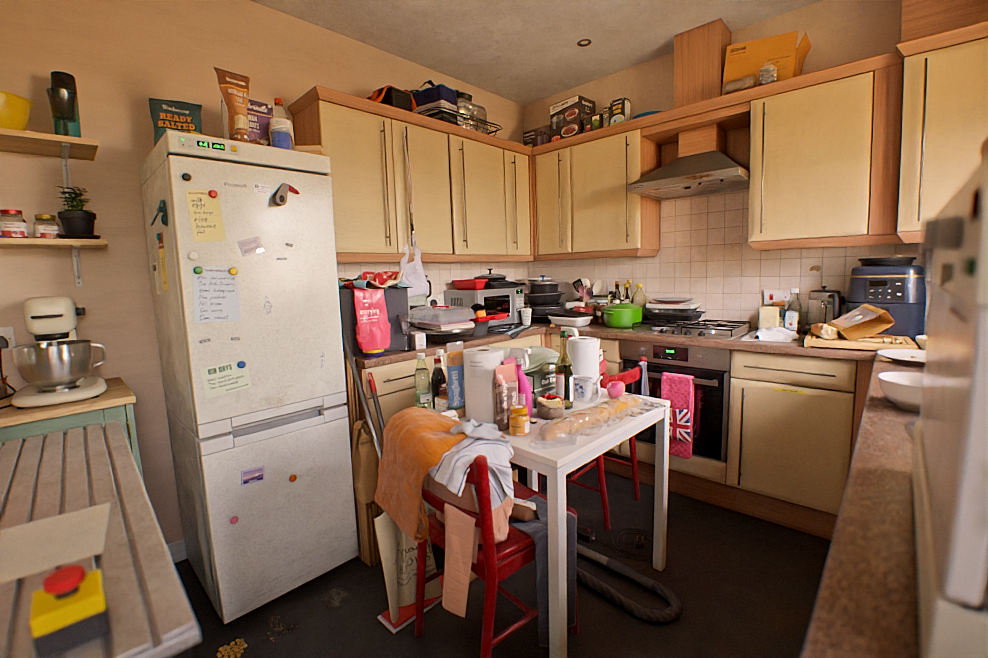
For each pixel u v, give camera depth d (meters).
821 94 1.968
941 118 1.649
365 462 1.852
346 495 1.865
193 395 1.437
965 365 0.330
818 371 1.883
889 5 1.985
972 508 0.312
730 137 2.525
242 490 1.558
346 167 2.130
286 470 1.672
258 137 1.821
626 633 1.498
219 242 1.464
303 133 2.160
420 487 1.188
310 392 1.727
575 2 2.168
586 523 2.184
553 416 1.561
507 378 1.485
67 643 0.487
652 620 1.531
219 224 1.461
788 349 1.929
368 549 1.892
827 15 2.153
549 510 1.268
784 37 2.106
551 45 2.590
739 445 2.111
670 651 1.415
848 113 1.908
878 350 1.756
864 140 1.881
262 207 1.558
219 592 1.519
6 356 1.529
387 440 1.343
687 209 2.740
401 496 1.267
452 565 1.246
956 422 0.350
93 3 1.638
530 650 1.444
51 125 1.580
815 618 0.435
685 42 2.460
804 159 2.043
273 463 1.635
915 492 0.599
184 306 1.402
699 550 1.933
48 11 1.546
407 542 1.521
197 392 1.441
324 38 2.324
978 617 0.314
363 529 1.904
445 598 1.272
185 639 0.527
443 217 2.593
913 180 1.728
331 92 2.029
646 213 2.712
